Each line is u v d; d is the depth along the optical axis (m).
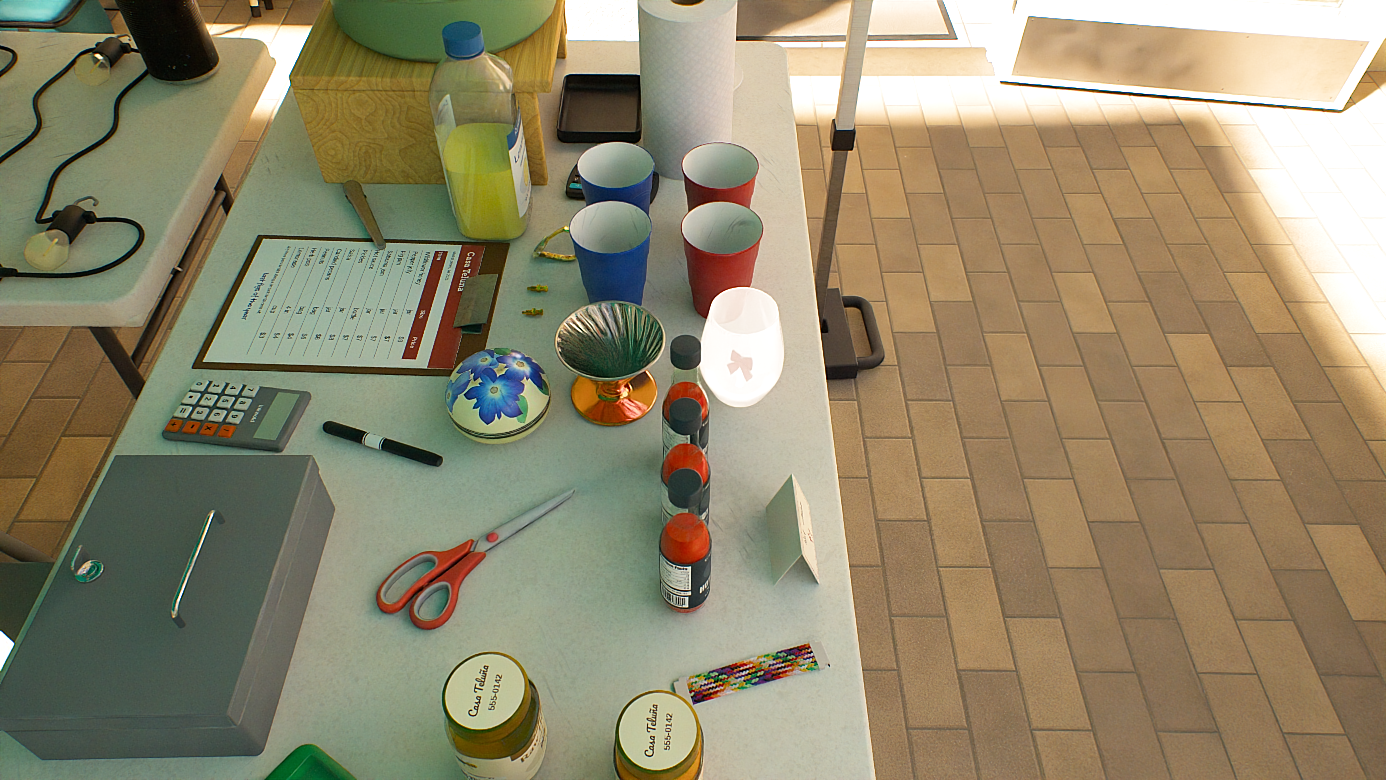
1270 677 1.677
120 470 0.916
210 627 0.813
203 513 0.886
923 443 1.996
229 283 1.209
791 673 0.878
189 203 1.324
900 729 1.608
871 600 1.761
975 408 2.059
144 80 1.497
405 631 0.906
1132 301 2.276
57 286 1.202
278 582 0.855
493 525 0.982
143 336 1.455
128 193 1.320
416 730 0.846
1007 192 2.539
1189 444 2.002
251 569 0.849
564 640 0.901
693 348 0.890
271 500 0.895
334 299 1.187
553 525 0.983
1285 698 1.654
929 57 2.947
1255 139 2.695
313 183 1.340
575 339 1.056
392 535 0.974
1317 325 2.229
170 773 0.823
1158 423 2.038
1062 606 1.758
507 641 0.900
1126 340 2.193
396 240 1.261
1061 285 2.310
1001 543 1.842
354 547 0.964
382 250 1.247
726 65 1.251
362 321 1.163
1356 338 2.203
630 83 1.497
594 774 0.823
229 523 0.879
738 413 1.081
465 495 1.006
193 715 0.766
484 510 0.994
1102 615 1.748
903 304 2.263
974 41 3.026
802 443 1.054
